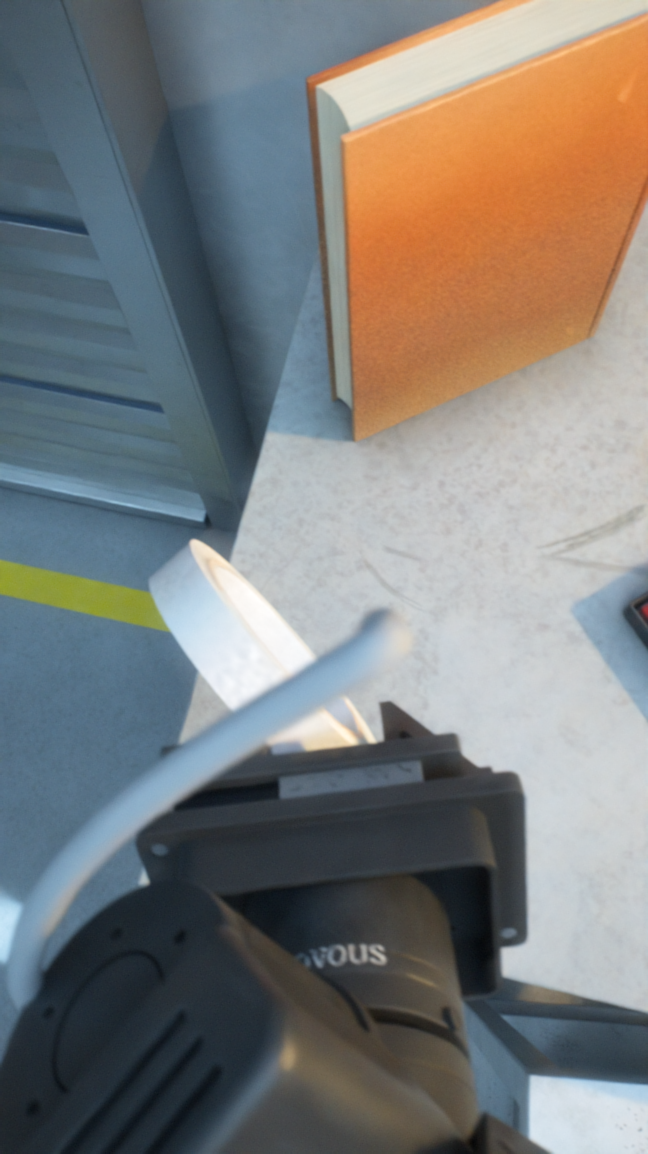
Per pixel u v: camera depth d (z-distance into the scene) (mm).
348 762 271
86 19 591
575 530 537
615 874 478
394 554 537
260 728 135
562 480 547
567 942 469
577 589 526
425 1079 208
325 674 130
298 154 767
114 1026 172
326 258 443
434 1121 163
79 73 621
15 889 1257
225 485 1240
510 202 414
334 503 548
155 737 1314
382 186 367
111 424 1169
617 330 577
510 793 256
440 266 434
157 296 853
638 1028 978
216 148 782
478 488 547
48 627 1371
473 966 285
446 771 275
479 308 484
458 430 560
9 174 788
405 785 262
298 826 260
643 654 513
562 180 416
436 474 551
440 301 461
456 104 345
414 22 627
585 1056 972
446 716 507
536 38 352
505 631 520
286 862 250
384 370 497
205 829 259
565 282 499
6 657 1359
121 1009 174
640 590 525
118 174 708
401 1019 222
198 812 263
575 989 462
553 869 480
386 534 541
